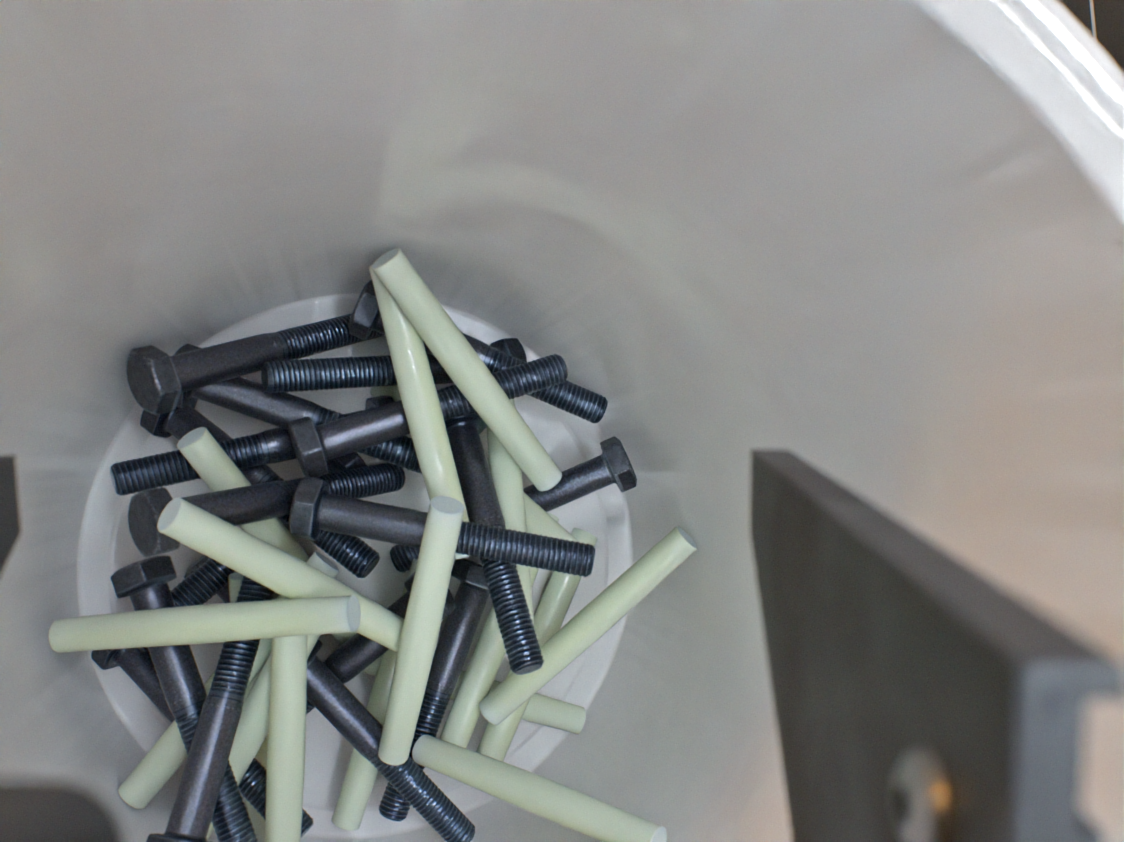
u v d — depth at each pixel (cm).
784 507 9.1
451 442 32.8
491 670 34.9
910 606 5.4
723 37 14.9
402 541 29.7
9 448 25.3
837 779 7.1
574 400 34.1
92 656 32.2
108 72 15.1
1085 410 16.0
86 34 13.9
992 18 12.5
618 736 34.8
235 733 28.9
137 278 24.6
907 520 21.7
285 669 28.9
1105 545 16.6
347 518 29.5
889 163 15.7
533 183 22.7
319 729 35.4
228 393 31.0
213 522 26.2
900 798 5.1
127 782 30.2
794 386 23.7
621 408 34.7
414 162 22.4
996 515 19.0
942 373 18.7
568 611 37.8
